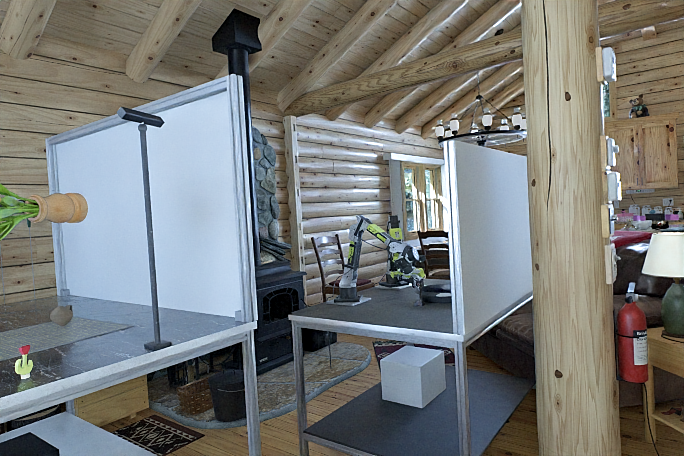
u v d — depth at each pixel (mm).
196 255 1936
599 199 1988
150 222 1433
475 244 1864
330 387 3429
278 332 3777
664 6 2971
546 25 2023
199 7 3559
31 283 3097
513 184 2319
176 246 2018
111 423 3036
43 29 3012
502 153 2188
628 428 2574
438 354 2644
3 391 1123
